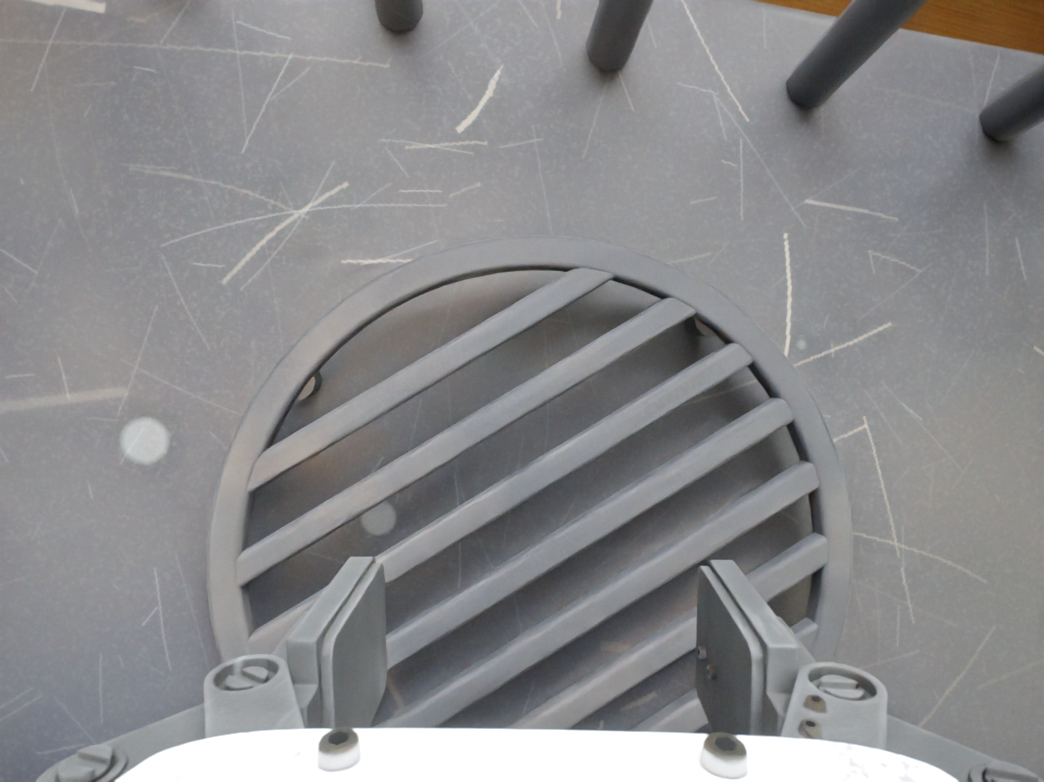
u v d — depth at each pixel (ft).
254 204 0.631
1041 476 0.701
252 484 0.580
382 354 0.644
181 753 0.248
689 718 0.617
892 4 0.531
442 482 0.652
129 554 0.630
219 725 0.299
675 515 0.671
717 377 0.611
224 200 0.629
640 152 0.659
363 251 0.640
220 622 0.580
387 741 0.252
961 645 0.699
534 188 0.652
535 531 0.660
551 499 0.661
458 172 0.645
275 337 0.636
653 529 0.670
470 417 0.596
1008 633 0.703
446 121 0.643
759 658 0.358
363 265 0.640
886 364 0.685
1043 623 0.706
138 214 0.623
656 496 0.609
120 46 0.618
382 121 0.638
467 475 0.654
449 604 0.597
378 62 0.637
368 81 0.636
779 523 0.680
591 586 0.666
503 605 0.660
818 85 0.636
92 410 0.624
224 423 0.634
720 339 0.633
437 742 0.250
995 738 0.705
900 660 0.694
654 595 0.672
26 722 0.627
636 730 0.624
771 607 0.682
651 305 0.664
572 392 0.660
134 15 0.618
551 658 0.665
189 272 0.628
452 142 0.644
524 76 0.648
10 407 0.618
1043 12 2.262
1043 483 0.702
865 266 0.680
